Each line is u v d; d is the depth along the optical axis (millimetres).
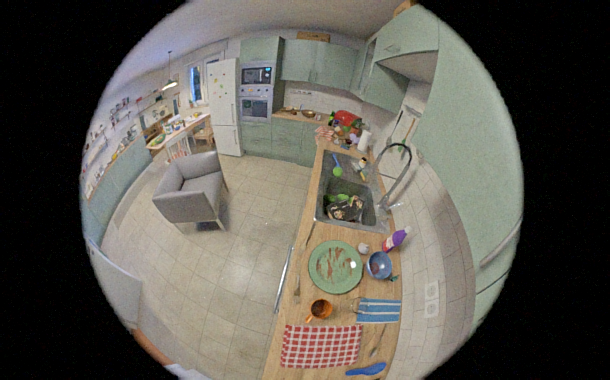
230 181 2079
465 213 120
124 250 707
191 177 1365
